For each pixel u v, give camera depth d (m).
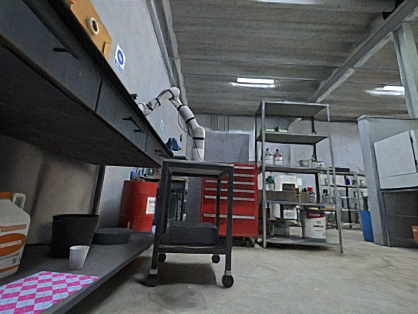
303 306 0.936
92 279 0.679
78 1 1.384
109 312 0.796
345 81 6.000
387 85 6.348
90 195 1.693
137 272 1.242
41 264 0.800
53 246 0.900
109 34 1.852
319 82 6.417
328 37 4.517
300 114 2.922
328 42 4.894
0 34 0.326
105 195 1.945
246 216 2.158
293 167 2.388
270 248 2.190
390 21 3.986
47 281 0.643
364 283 1.284
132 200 1.873
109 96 0.682
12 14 0.343
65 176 1.383
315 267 1.574
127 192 1.902
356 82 6.018
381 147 2.924
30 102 0.552
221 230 2.151
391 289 1.209
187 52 5.255
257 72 5.964
